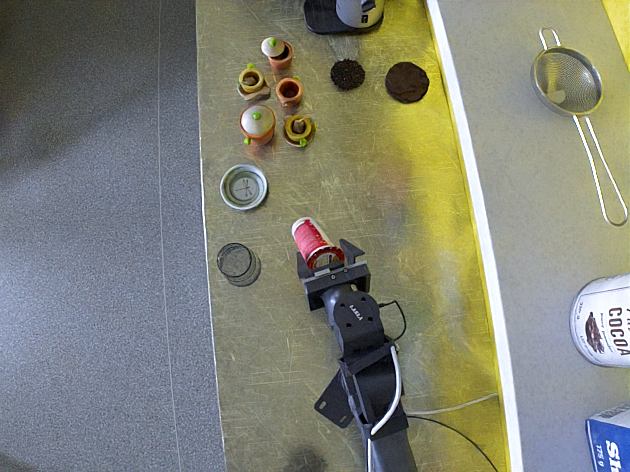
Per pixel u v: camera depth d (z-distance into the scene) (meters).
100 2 2.124
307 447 0.880
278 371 0.911
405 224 0.977
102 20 2.100
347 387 0.763
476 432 0.889
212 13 1.082
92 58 2.053
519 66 0.436
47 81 2.028
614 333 0.320
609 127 0.425
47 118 1.987
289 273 0.952
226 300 0.939
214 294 0.941
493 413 0.897
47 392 1.736
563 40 0.445
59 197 1.908
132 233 1.880
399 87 1.029
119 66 2.044
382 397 0.619
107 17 2.103
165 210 1.902
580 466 0.358
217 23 1.075
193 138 1.970
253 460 0.873
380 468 0.607
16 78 2.033
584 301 0.370
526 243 0.399
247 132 0.943
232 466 0.870
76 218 1.890
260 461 0.873
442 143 1.016
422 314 0.938
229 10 1.084
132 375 1.760
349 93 1.038
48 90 2.018
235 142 1.010
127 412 1.729
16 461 1.669
